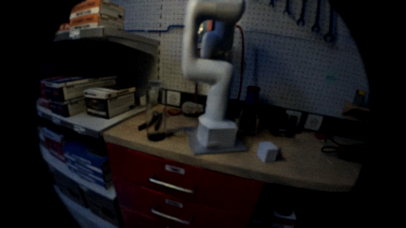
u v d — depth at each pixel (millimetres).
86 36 484
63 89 552
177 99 875
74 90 606
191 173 485
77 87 619
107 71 977
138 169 539
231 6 390
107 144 541
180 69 855
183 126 657
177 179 508
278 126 690
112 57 935
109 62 952
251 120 648
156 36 828
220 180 467
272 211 600
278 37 692
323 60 670
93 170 666
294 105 770
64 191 913
